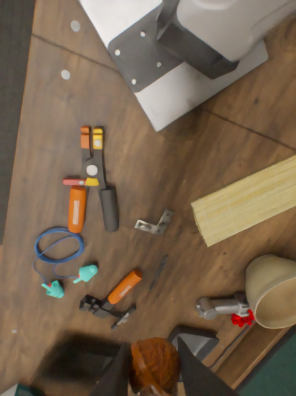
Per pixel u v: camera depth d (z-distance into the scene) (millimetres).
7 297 494
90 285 516
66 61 320
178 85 341
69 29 304
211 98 374
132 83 321
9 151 1196
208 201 451
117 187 419
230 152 424
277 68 370
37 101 336
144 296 561
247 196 465
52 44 308
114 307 562
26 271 471
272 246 554
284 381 576
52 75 324
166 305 590
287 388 565
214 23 161
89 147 371
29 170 379
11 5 944
